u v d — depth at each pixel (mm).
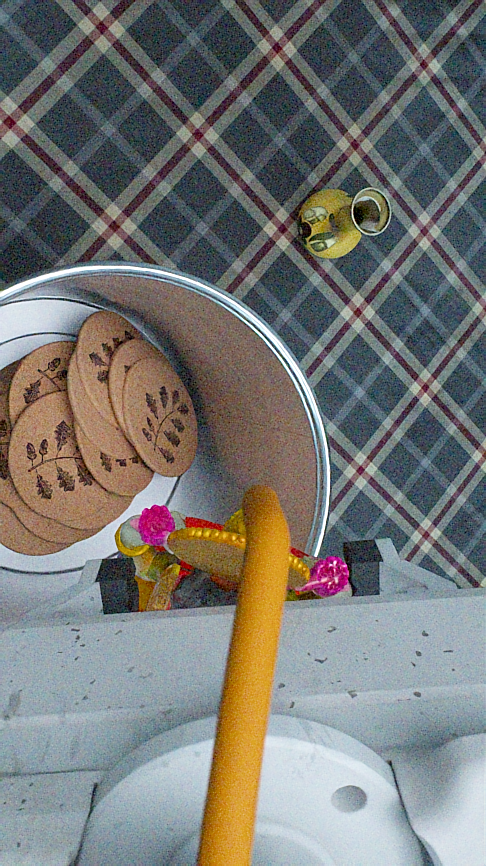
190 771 122
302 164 717
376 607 178
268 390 486
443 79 765
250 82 688
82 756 142
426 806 120
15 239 626
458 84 772
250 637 61
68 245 643
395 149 753
